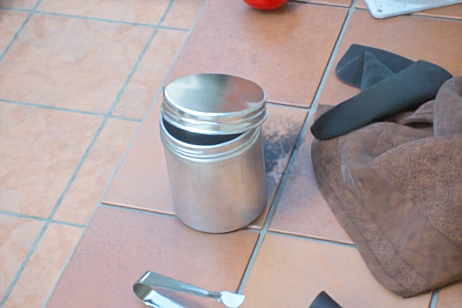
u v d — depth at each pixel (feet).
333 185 3.604
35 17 9.203
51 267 7.365
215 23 4.247
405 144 3.420
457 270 3.290
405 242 3.360
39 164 8.030
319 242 3.474
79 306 3.378
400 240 3.382
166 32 8.931
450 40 4.070
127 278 3.437
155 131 3.872
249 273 3.424
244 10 4.286
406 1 4.186
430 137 3.366
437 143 3.337
